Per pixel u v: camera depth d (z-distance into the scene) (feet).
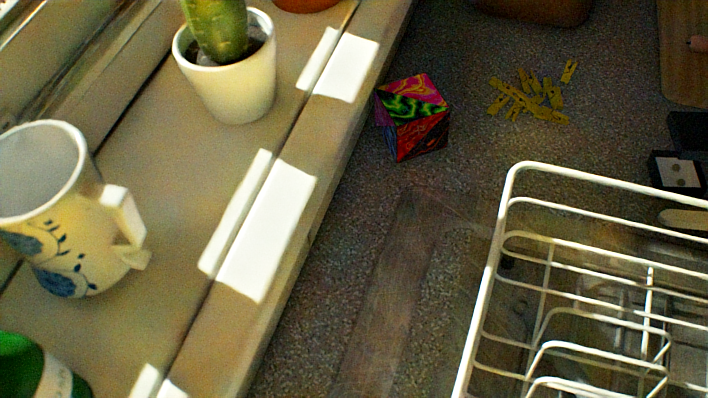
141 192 1.505
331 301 1.896
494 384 1.715
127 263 1.295
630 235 1.939
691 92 2.265
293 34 1.823
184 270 1.363
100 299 1.332
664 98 2.307
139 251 1.305
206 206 1.465
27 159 1.218
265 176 1.520
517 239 1.979
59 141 1.202
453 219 2.034
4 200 1.196
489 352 1.774
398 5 1.880
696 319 1.774
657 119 2.244
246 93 1.506
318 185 1.491
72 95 1.452
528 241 1.970
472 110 2.328
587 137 2.213
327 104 1.637
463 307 1.866
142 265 1.293
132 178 1.534
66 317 1.310
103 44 1.552
